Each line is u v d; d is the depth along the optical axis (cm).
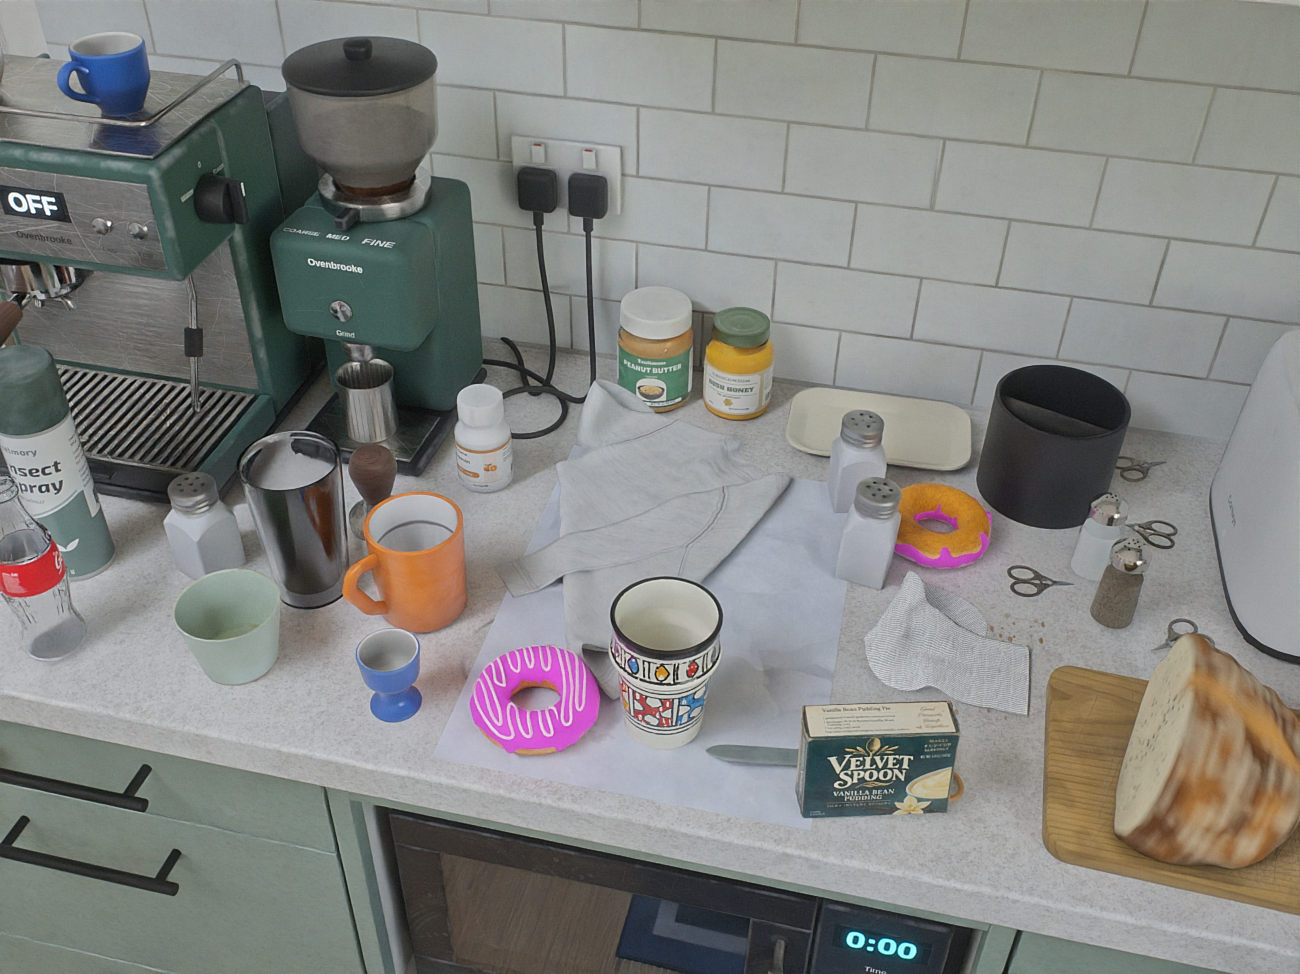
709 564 115.0
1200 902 90.3
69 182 105.9
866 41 117.1
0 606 111.6
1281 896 88.8
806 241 130.6
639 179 130.6
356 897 117.7
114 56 106.2
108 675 105.5
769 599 113.9
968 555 115.9
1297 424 104.4
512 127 130.3
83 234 108.9
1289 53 109.6
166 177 104.9
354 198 116.6
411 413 131.3
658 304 131.9
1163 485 128.0
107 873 117.3
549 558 116.6
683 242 133.9
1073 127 117.5
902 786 93.0
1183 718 89.0
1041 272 126.9
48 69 118.6
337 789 107.8
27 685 104.4
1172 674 94.7
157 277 110.2
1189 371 129.7
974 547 116.0
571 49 123.9
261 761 101.4
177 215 107.3
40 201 107.6
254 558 117.1
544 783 97.5
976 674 106.7
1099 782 96.3
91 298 126.3
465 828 112.3
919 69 117.5
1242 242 120.5
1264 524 107.0
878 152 123.2
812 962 112.5
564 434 133.1
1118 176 119.3
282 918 123.1
